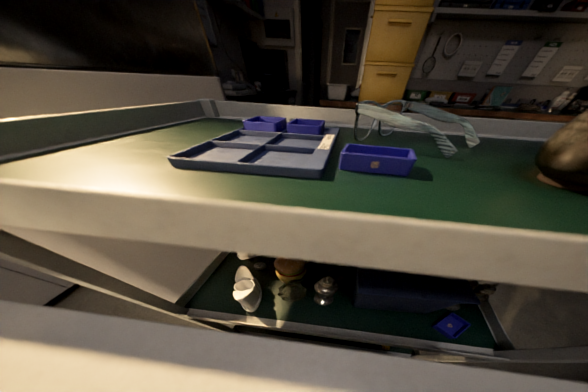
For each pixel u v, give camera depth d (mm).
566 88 1217
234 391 101
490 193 144
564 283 84
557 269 75
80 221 91
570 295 1061
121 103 324
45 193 75
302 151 192
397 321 389
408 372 111
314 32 3514
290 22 2201
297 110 330
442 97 1273
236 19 2082
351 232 72
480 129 320
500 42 1093
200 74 419
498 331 368
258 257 510
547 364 786
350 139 259
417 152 224
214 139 197
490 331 382
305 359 114
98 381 102
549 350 269
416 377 109
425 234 67
